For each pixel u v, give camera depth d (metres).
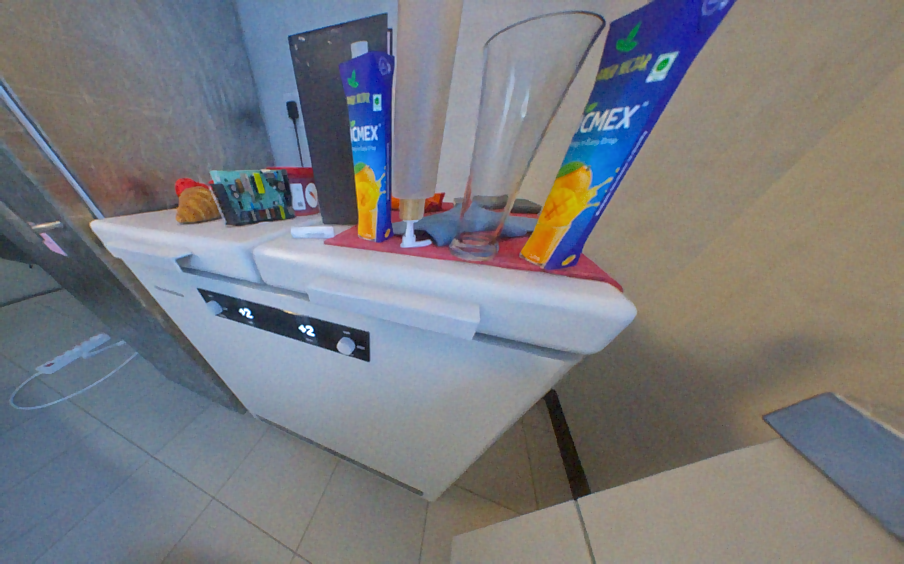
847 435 0.096
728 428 0.449
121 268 0.507
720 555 0.130
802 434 0.107
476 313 0.197
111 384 1.176
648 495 0.174
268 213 0.395
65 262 0.579
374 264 0.237
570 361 0.219
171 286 0.454
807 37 0.375
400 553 0.666
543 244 0.206
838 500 0.100
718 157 0.481
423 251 0.258
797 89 0.404
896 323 0.312
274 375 0.550
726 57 0.411
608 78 0.139
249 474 0.835
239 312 0.405
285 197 0.419
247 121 0.690
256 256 0.289
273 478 0.825
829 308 0.368
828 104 0.402
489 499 0.774
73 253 0.515
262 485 0.807
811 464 0.108
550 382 0.243
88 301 0.748
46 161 0.386
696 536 0.141
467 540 0.508
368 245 0.277
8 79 0.339
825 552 0.100
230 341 0.520
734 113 0.442
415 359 0.304
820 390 0.357
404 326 0.272
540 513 0.290
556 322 0.192
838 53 0.373
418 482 0.653
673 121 0.474
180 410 1.053
